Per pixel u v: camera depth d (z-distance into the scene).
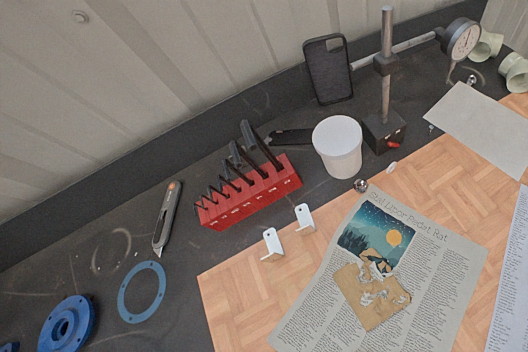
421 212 0.344
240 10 0.315
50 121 0.274
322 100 0.468
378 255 0.315
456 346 0.253
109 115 0.316
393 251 0.320
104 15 0.224
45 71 0.235
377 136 0.356
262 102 0.420
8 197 0.306
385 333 0.268
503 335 0.252
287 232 0.348
